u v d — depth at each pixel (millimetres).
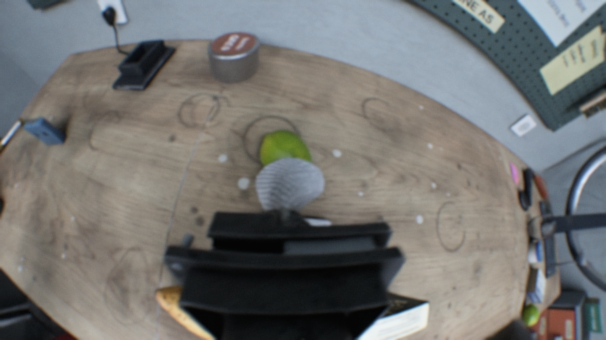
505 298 249
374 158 308
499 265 281
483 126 440
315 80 350
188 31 334
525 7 108
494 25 172
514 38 167
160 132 257
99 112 243
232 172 258
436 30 259
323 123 314
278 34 351
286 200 146
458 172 344
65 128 208
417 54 327
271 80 331
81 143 212
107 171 214
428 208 295
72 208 171
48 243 129
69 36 225
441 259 264
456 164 351
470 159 371
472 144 396
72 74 256
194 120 276
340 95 347
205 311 75
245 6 288
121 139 238
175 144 256
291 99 322
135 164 231
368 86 374
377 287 66
